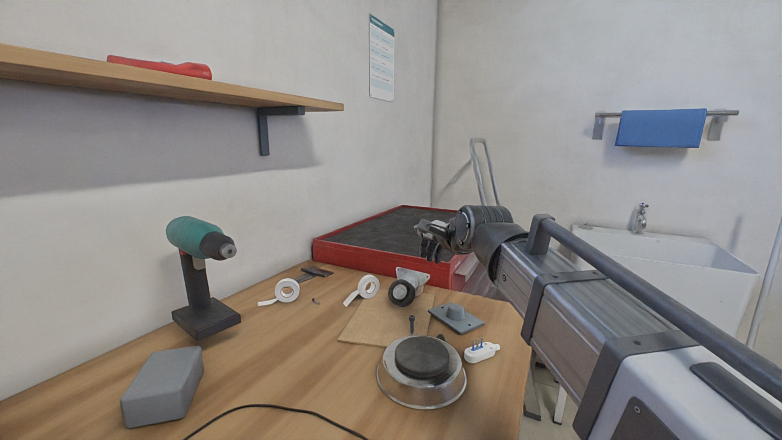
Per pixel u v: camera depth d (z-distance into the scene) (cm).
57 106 51.4
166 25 63.8
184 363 49.9
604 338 24.8
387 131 148.0
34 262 51.0
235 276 84.2
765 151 138.5
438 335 63.7
